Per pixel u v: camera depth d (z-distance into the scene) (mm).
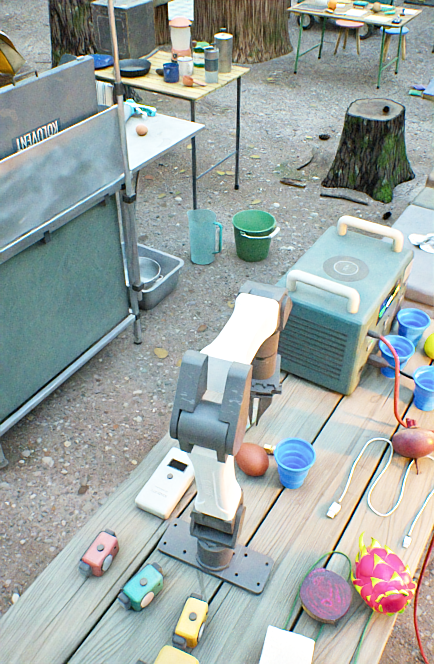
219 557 1033
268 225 3260
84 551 1096
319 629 992
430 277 1702
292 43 6329
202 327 2830
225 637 982
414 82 5419
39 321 2163
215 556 1030
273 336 1011
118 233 2381
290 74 5583
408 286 1681
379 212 3660
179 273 3162
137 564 1078
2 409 2156
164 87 3174
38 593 1037
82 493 2138
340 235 1490
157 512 1136
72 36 4532
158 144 2440
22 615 1009
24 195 1855
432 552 1967
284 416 1342
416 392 1339
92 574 1063
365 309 1268
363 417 1341
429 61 5895
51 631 989
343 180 3872
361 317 1248
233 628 993
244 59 5794
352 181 3858
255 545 1106
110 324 2549
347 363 1314
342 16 5097
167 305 2962
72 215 2074
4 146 1775
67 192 2010
